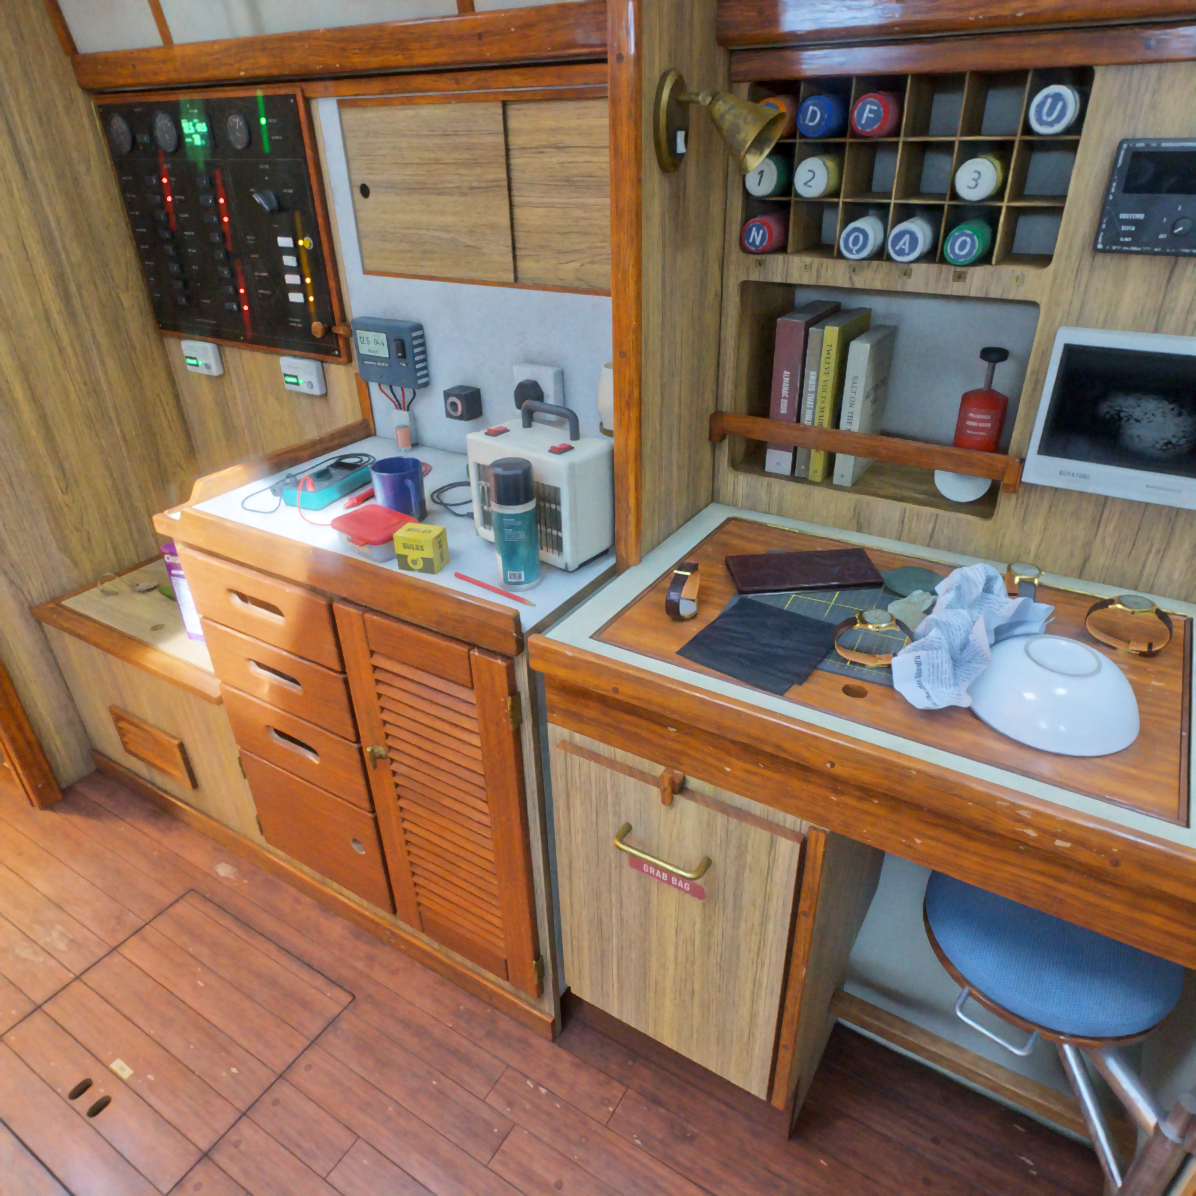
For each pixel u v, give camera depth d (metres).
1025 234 1.097
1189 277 0.912
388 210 1.433
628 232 0.956
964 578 0.931
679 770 0.980
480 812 1.226
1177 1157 0.878
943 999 1.413
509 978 1.387
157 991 1.521
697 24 0.971
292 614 1.252
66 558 1.872
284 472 1.518
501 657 1.052
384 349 1.521
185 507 1.295
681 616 1.017
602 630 1.021
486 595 1.104
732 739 0.878
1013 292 1.006
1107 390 0.975
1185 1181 0.881
